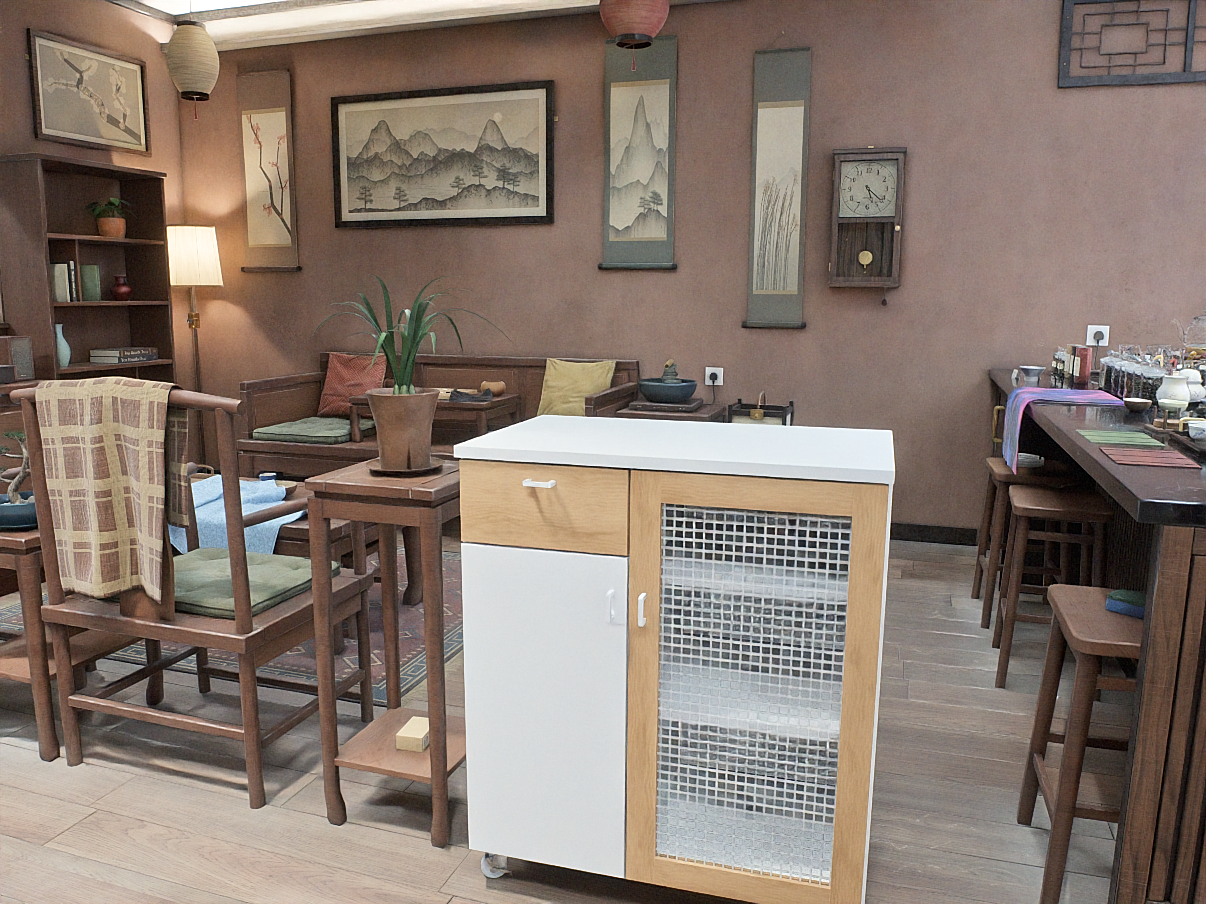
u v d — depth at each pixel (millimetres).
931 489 4329
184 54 4607
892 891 1786
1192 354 3409
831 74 4172
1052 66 3888
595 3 4340
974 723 2502
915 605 3471
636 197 4535
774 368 4469
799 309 4375
